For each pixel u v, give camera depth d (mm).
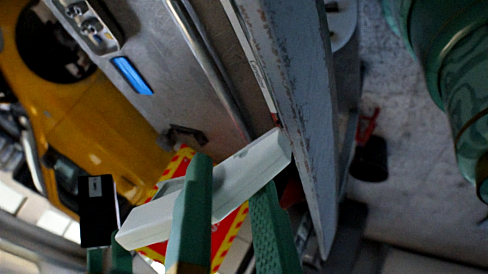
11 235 3256
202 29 243
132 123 1906
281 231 110
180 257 75
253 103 312
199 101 384
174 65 331
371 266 2813
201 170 120
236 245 4023
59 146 1433
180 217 96
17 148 3152
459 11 198
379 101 1129
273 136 135
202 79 326
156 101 476
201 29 244
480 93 165
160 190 197
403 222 2083
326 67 196
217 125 425
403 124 1143
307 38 143
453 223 1567
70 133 1482
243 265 1740
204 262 78
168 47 301
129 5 263
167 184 204
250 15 100
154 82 408
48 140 1366
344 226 2139
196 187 107
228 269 3766
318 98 182
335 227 616
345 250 1978
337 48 696
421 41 287
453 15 207
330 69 212
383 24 799
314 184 220
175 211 107
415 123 1083
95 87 1593
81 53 2704
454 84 213
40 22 1403
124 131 1843
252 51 200
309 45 148
